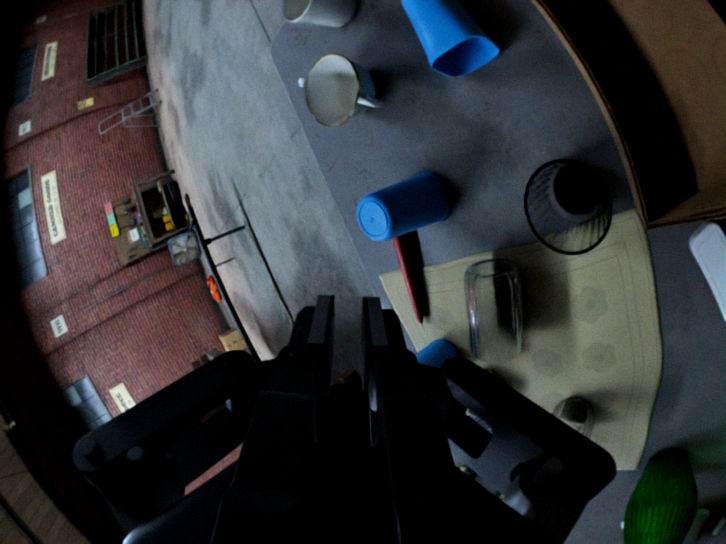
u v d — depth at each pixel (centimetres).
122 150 397.2
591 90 14.9
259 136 187.0
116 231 387.0
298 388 6.8
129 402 374.4
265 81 155.6
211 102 223.0
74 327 322.4
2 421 173.7
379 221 28.4
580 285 24.5
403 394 6.8
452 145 28.9
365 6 25.4
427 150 31.4
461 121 26.7
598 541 29.2
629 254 19.2
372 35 27.5
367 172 39.4
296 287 238.7
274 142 177.2
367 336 9.3
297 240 206.7
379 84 31.0
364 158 38.6
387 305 48.7
